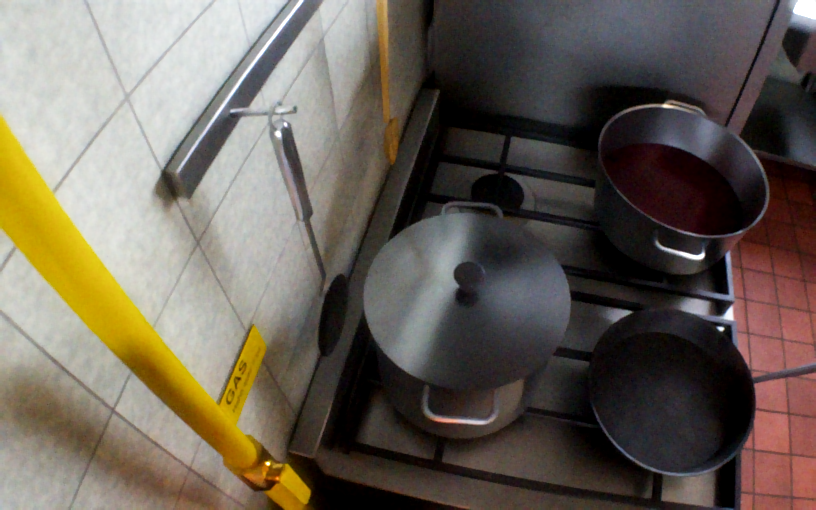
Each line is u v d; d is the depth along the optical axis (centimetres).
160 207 37.7
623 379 82.3
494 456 81.3
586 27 100.2
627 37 99.2
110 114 30.5
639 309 90.4
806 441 158.0
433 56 96.5
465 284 65.2
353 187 84.2
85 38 26.8
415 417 76.5
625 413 79.1
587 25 99.8
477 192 108.9
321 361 81.7
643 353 84.7
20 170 18.8
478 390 63.4
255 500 65.1
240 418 57.5
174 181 37.7
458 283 65.5
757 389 170.9
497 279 68.9
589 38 101.9
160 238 38.4
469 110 124.6
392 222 96.8
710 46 94.9
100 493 34.4
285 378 69.5
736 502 69.9
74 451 31.4
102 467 34.5
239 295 53.0
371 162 91.4
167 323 41.1
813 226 212.0
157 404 41.1
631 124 101.8
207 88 40.5
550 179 109.2
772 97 233.7
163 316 40.4
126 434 37.2
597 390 81.5
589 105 114.7
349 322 85.5
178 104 37.3
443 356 63.9
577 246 103.7
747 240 208.6
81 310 25.1
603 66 106.1
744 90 99.8
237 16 42.2
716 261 92.1
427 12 111.0
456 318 66.0
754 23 87.9
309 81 59.7
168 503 44.2
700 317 82.9
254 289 56.2
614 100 111.8
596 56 104.7
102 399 34.1
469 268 66.2
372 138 89.3
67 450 30.7
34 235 20.6
